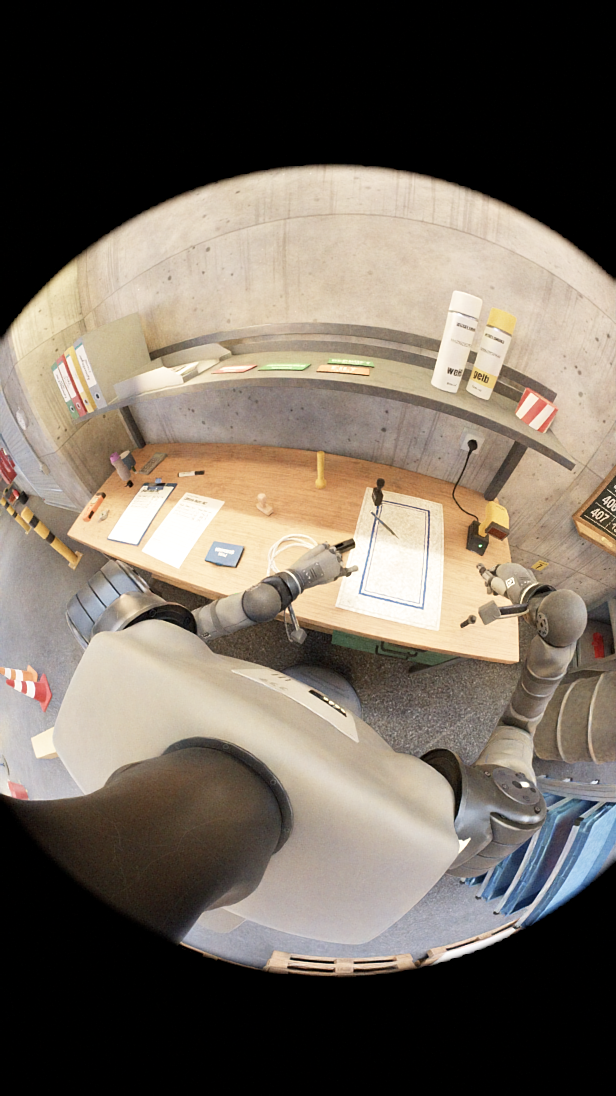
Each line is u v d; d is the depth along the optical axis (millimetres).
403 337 469
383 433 837
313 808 81
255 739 98
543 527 933
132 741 86
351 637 896
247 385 442
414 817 82
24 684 739
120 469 836
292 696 182
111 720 89
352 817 79
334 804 83
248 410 857
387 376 441
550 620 209
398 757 160
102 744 80
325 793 86
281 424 899
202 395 801
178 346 541
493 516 597
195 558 699
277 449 975
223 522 770
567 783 401
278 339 575
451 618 633
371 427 828
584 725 700
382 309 434
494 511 604
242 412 869
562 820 269
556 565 1105
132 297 296
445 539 765
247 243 224
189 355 556
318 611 634
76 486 838
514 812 88
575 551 953
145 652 123
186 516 781
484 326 375
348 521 783
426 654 878
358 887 52
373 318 467
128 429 989
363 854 66
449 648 591
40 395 322
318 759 98
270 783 86
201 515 783
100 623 151
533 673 250
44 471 694
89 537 736
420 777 127
